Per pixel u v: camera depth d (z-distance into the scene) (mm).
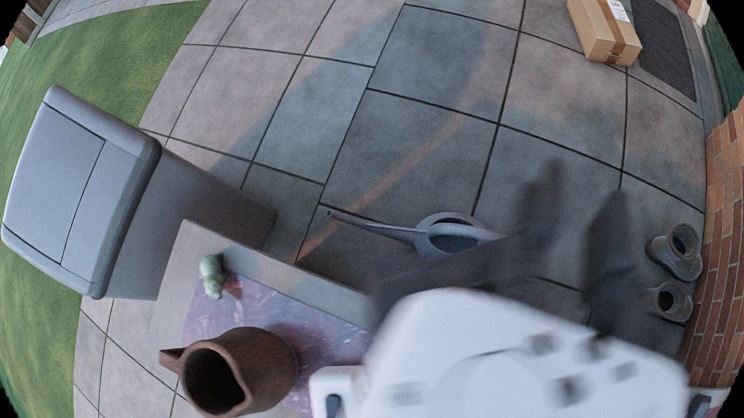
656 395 65
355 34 1327
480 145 1150
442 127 1185
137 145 593
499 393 68
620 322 91
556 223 109
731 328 542
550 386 69
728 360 480
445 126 1184
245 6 1489
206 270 566
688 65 1027
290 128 1289
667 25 1081
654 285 940
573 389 67
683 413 384
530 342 77
